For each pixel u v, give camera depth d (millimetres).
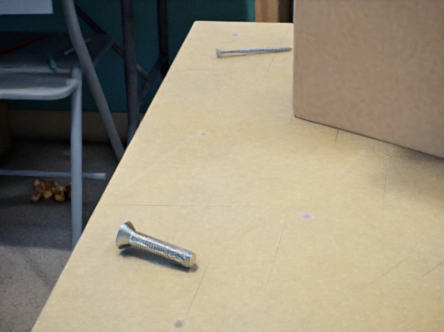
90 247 408
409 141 503
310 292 372
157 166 488
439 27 464
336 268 389
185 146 512
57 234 1975
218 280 381
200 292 373
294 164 488
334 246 406
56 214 2062
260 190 459
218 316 357
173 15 2265
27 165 2311
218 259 397
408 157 494
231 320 354
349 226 423
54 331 349
